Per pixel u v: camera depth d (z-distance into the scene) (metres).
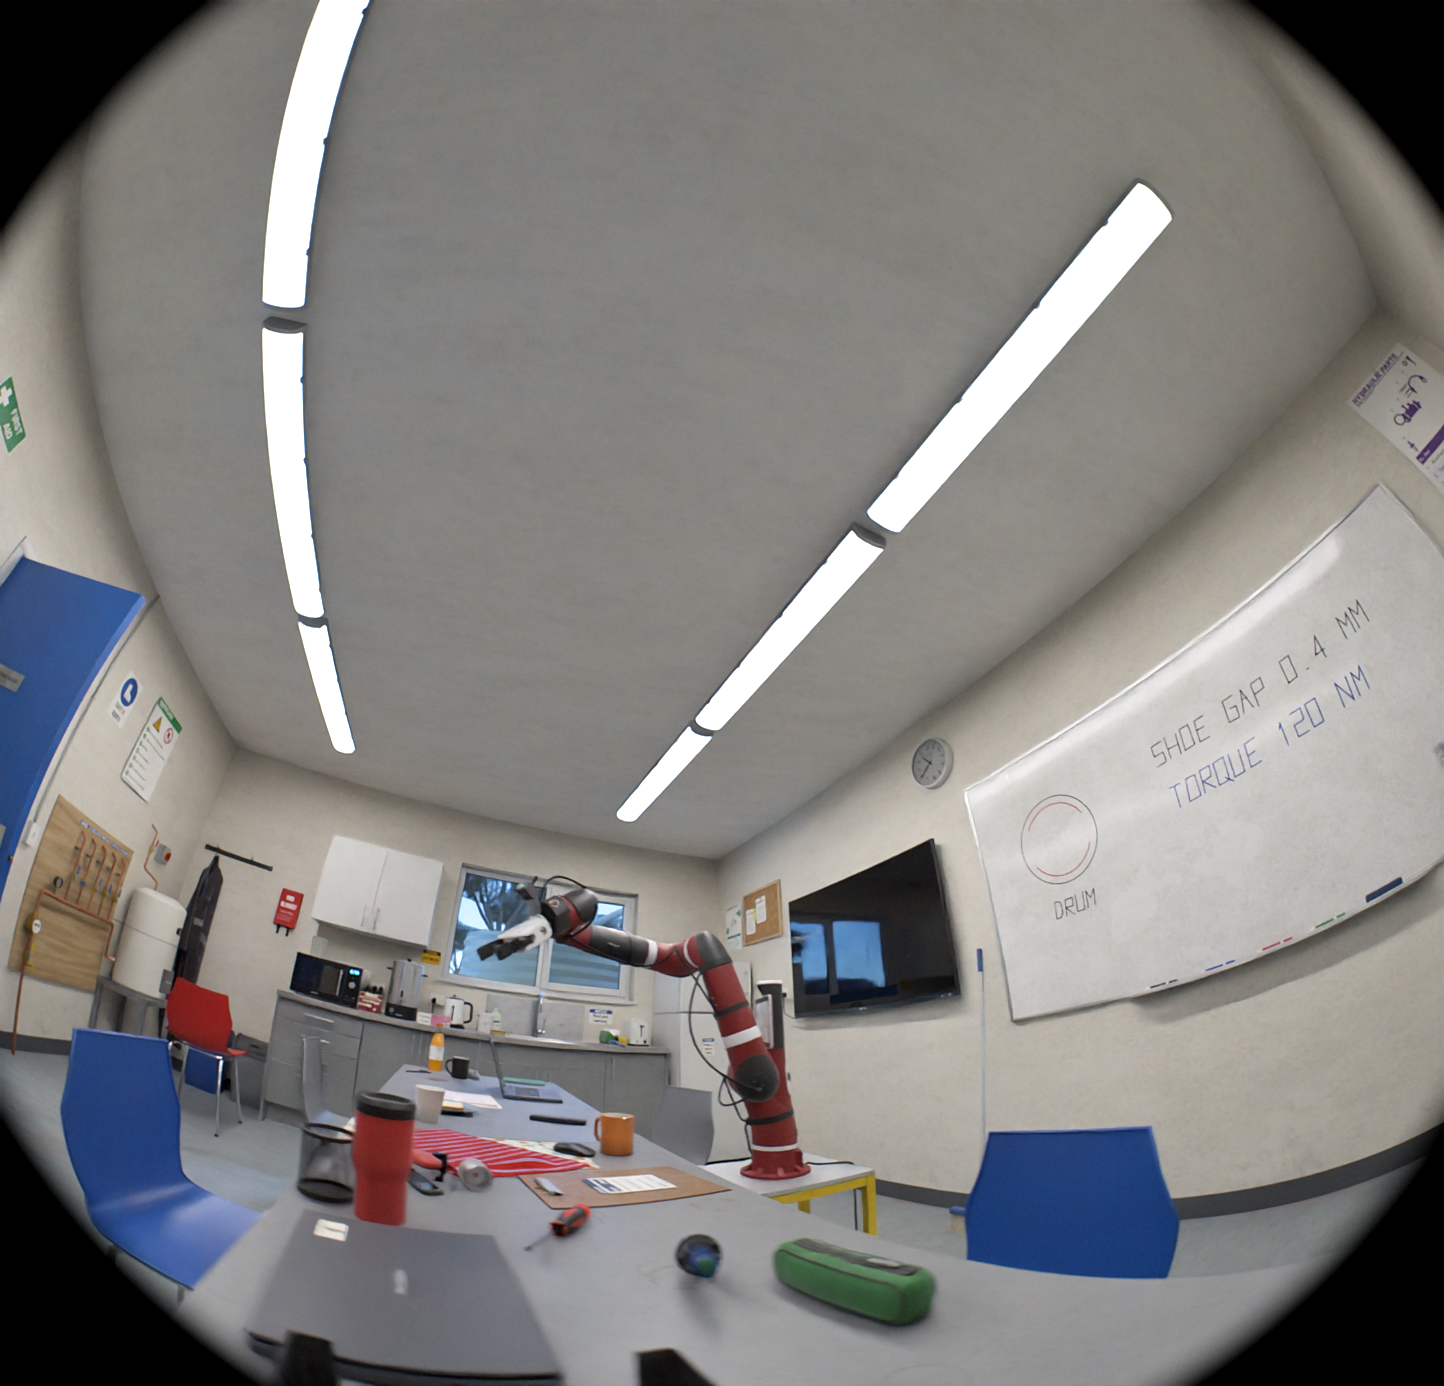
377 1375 0.098
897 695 2.878
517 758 3.423
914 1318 0.237
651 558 2.092
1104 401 1.473
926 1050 2.248
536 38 0.681
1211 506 1.661
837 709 2.979
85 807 1.553
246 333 1.157
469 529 1.933
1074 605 2.279
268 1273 0.164
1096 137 0.801
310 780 3.652
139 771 2.066
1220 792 1.430
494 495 1.817
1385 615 0.937
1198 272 1.032
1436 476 0.712
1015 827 2.262
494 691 2.806
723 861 4.989
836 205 1.085
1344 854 0.942
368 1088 2.302
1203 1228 0.710
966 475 1.769
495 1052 1.672
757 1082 1.157
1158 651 1.819
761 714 3.007
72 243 0.550
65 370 0.858
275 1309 0.111
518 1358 0.164
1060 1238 0.451
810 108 0.875
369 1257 0.248
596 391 1.526
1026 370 1.363
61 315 0.698
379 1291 0.198
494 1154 0.778
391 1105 0.453
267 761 3.519
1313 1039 0.805
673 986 3.720
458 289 1.216
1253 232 0.850
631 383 1.511
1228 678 1.497
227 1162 1.108
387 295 1.188
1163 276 1.080
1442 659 0.719
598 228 1.127
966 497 1.846
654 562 2.110
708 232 1.152
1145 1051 1.333
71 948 1.282
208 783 2.992
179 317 1.020
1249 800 1.318
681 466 1.761
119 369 1.062
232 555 1.905
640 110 0.876
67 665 0.944
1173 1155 1.022
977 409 1.489
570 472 1.762
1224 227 0.880
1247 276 0.979
